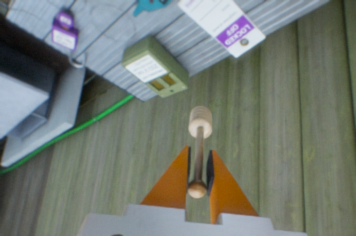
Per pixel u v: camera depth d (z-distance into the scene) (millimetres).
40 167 1526
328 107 527
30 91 1010
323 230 475
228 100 697
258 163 604
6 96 1044
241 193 146
